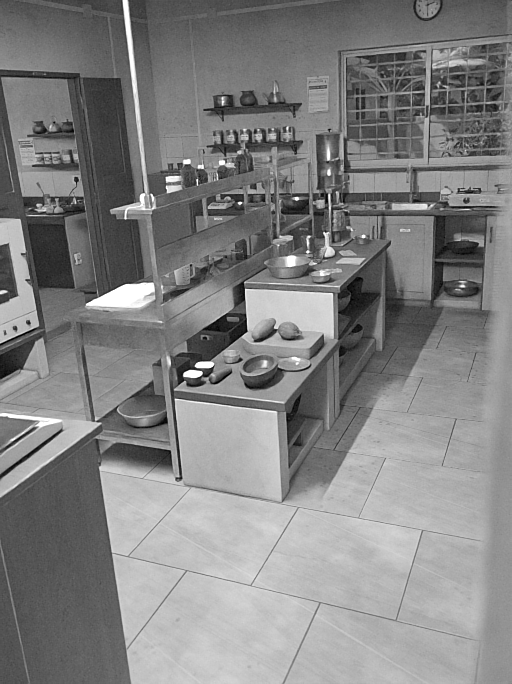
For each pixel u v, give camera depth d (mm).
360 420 3874
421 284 5840
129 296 3460
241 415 3030
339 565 2666
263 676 2170
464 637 2281
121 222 6358
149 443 3338
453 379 4361
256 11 6209
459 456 3421
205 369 3220
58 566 1664
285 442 3083
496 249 5506
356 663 2198
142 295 3470
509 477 218
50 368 4989
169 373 3153
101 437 3451
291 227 4472
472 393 4141
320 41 6076
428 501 3054
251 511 3057
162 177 6425
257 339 3545
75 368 4959
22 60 5147
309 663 2209
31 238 7260
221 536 2891
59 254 7184
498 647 241
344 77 6200
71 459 1677
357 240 4612
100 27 5985
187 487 3286
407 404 4042
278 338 3541
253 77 6419
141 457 3602
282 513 3029
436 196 6105
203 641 2327
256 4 6188
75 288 7278
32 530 1565
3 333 4408
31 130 7600
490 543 229
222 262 4176
